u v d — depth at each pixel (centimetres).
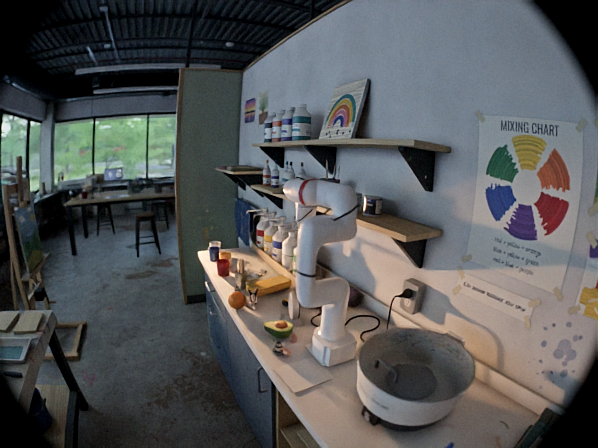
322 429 62.3
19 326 91.3
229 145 280.5
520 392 58.3
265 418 108.8
